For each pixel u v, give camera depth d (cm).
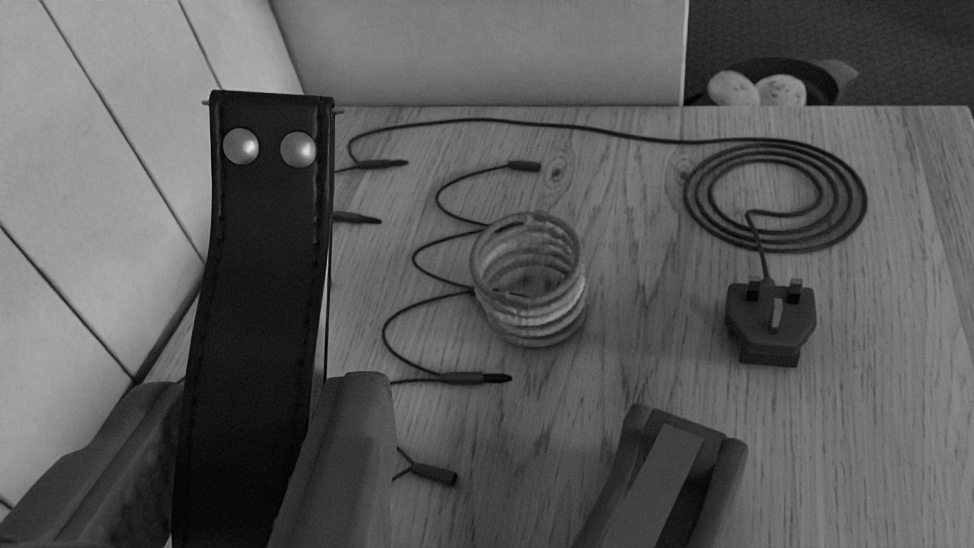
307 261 12.3
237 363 11.6
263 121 12.0
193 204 55.0
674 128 58.7
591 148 58.7
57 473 10.3
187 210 54.4
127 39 47.5
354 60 65.8
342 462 10.1
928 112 55.2
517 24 59.4
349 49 65.0
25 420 41.9
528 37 60.1
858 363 41.6
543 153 59.2
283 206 12.4
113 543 9.9
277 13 64.0
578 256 43.6
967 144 52.2
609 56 59.7
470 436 42.3
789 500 36.9
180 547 11.4
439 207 56.5
